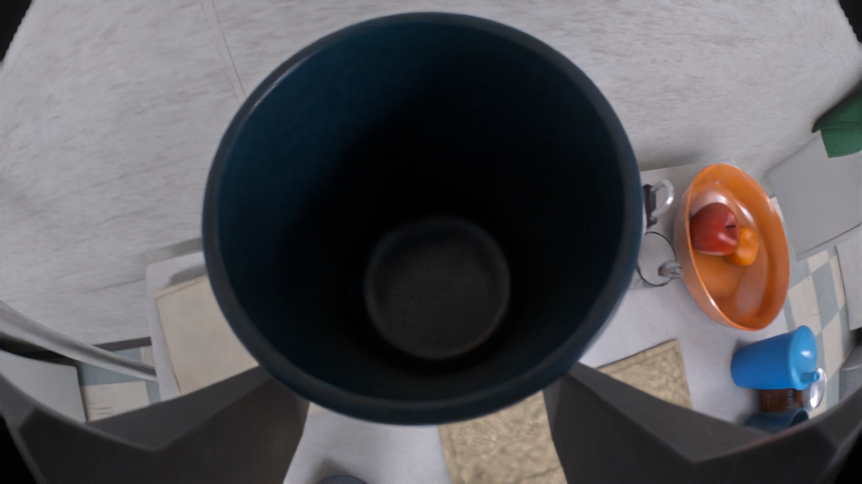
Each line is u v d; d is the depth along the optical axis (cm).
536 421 39.6
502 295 15.6
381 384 7.4
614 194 7.0
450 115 10.9
